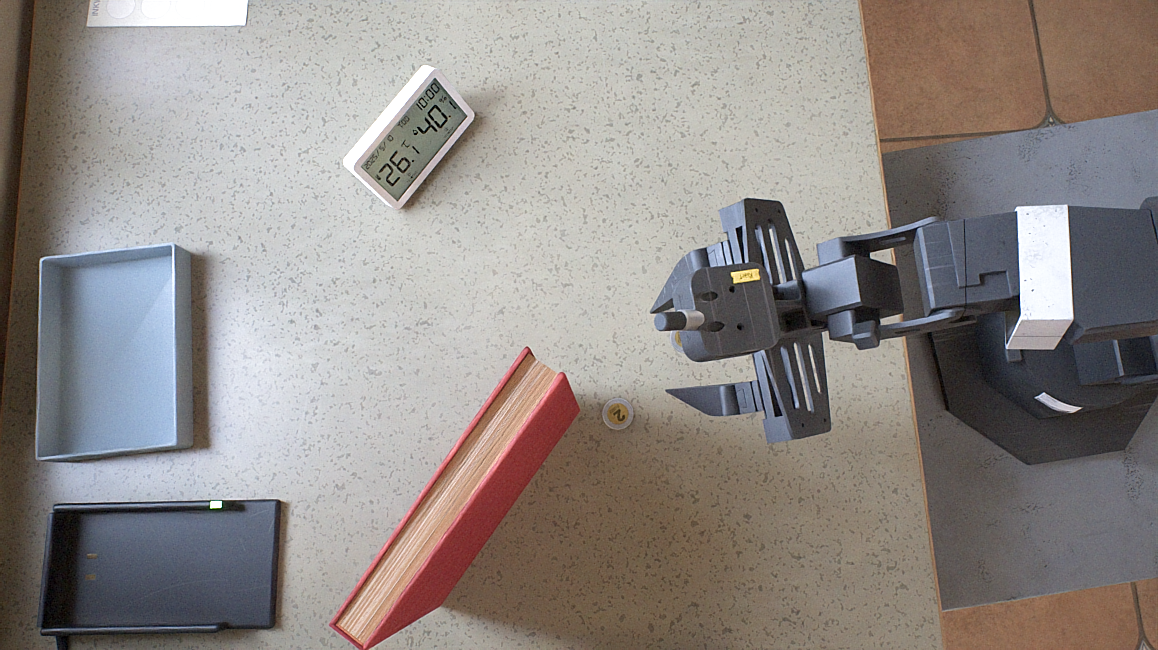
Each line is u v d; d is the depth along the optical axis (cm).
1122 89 154.1
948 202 82.9
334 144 75.8
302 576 68.4
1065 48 156.0
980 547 76.4
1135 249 41.6
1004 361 74.5
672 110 75.4
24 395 72.1
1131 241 41.8
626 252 73.0
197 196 75.2
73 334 72.6
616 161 74.6
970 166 83.5
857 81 75.5
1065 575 75.7
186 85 77.4
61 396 71.6
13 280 74.2
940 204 82.9
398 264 73.4
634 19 77.3
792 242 55.0
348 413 70.9
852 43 76.2
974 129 153.4
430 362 71.6
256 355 72.2
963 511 77.1
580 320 71.9
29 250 74.7
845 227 72.8
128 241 74.5
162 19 78.6
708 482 68.9
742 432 69.6
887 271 48.3
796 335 51.5
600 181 74.3
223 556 68.2
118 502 67.7
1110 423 77.4
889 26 157.9
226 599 67.5
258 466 70.3
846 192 73.4
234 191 75.2
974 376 78.6
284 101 76.7
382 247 73.7
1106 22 156.8
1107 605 136.7
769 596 67.0
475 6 78.0
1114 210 42.2
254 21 78.4
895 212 82.8
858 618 66.5
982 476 77.6
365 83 76.9
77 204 75.4
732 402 53.8
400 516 69.1
